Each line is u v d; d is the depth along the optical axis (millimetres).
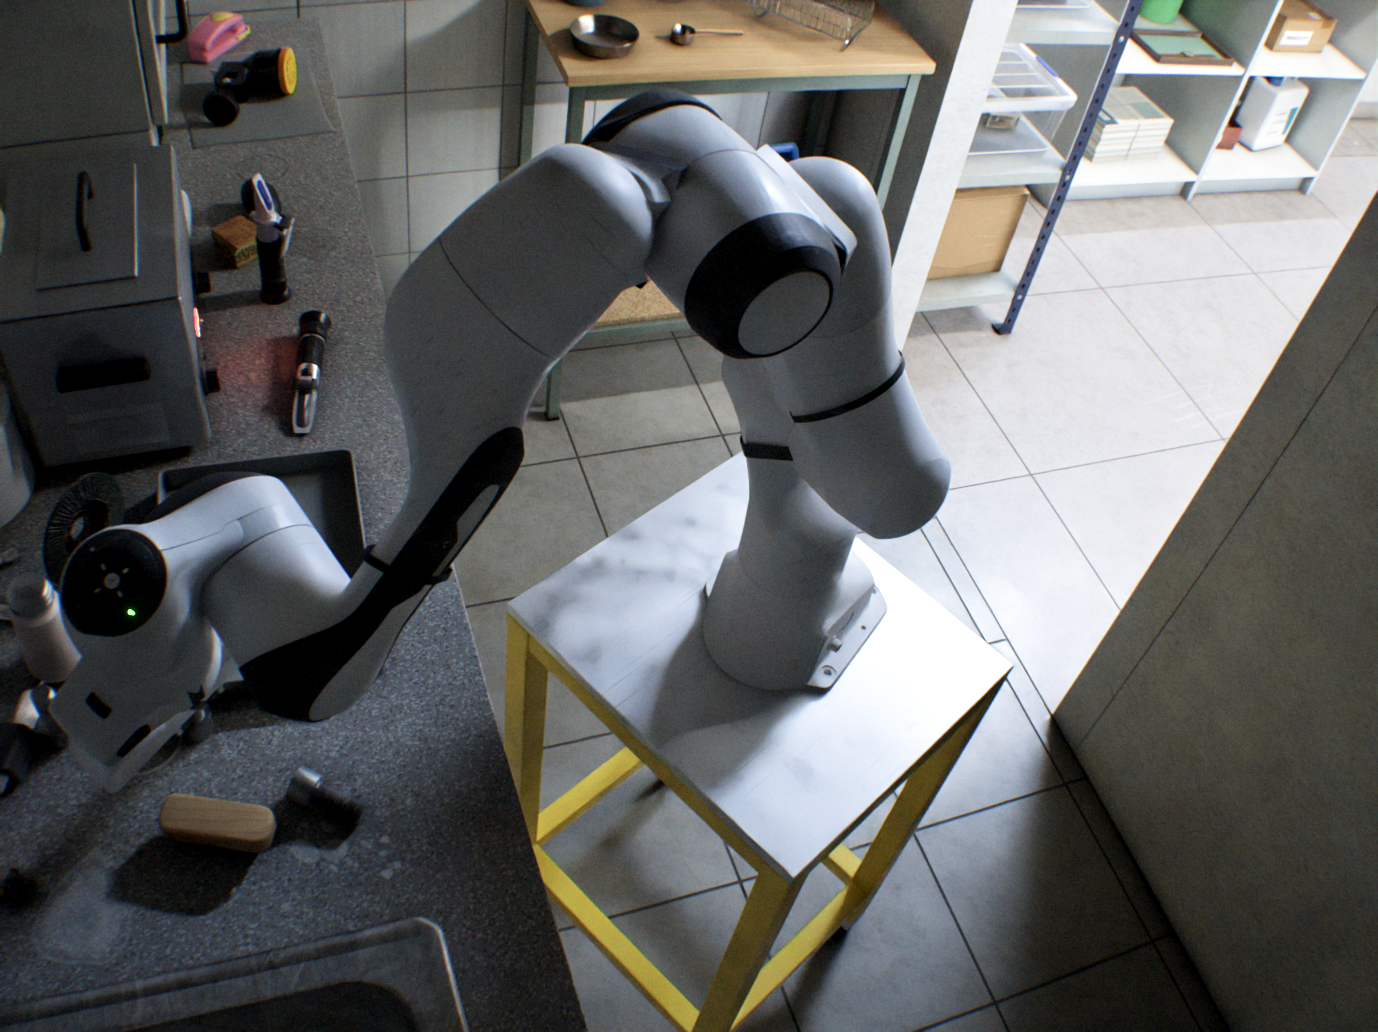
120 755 817
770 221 733
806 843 1175
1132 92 3665
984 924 1987
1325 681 1623
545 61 2377
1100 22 2463
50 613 973
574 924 1703
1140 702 2034
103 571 711
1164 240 3533
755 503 1147
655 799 2054
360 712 1059
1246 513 1728
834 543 1150
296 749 1024
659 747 1222
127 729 811
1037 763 2221
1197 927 1961
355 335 1381
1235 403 3055
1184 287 3379
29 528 1127
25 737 956
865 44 2234
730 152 768
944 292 2921
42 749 977
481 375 726
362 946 916
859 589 1302
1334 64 3558
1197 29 3515
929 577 2488
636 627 1317
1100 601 2518
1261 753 1766
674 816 2038
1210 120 3547
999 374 2967
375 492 1230
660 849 1993
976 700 1322
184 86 1682
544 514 2438
